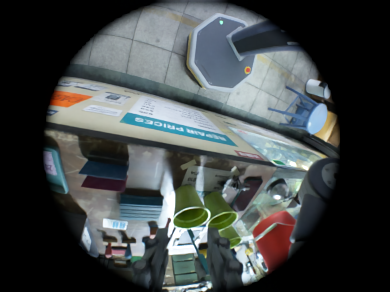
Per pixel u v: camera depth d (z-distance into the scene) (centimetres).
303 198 19.5
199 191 38.7
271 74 118.1
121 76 93.9
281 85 126.0
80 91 51.8
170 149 29.9
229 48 78.1
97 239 41.2
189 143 37.9
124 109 47.1
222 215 39.4
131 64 91.5
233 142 52.6
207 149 38.1
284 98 134.4
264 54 107.4
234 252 57.3
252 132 89.0
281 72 119.0
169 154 30.3
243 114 133.3
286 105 139.5
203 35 71.6
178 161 31.8
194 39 72.1
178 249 56.3
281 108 140.0
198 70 81.4
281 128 154.3
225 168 36.5
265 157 48.9
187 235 48.5
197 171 34.6
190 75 104.8
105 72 89.6
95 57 82.6
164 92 107.0
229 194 42.9
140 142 28.4
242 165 37.4
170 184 34.9
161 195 36.2
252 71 88.5
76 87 56.0
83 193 30.3
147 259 9.8
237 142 54.7
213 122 76.4
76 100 40.5
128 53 87.4
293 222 53.0
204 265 27.4
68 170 26.4
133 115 44.1
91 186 23.6
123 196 32.7
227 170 37.0
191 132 47.2
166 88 105.8
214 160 34.2
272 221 56.1
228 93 119.1
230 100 122.9
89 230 35.2
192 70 87.8
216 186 39.3
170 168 32.3
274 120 145.9
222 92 117.5
